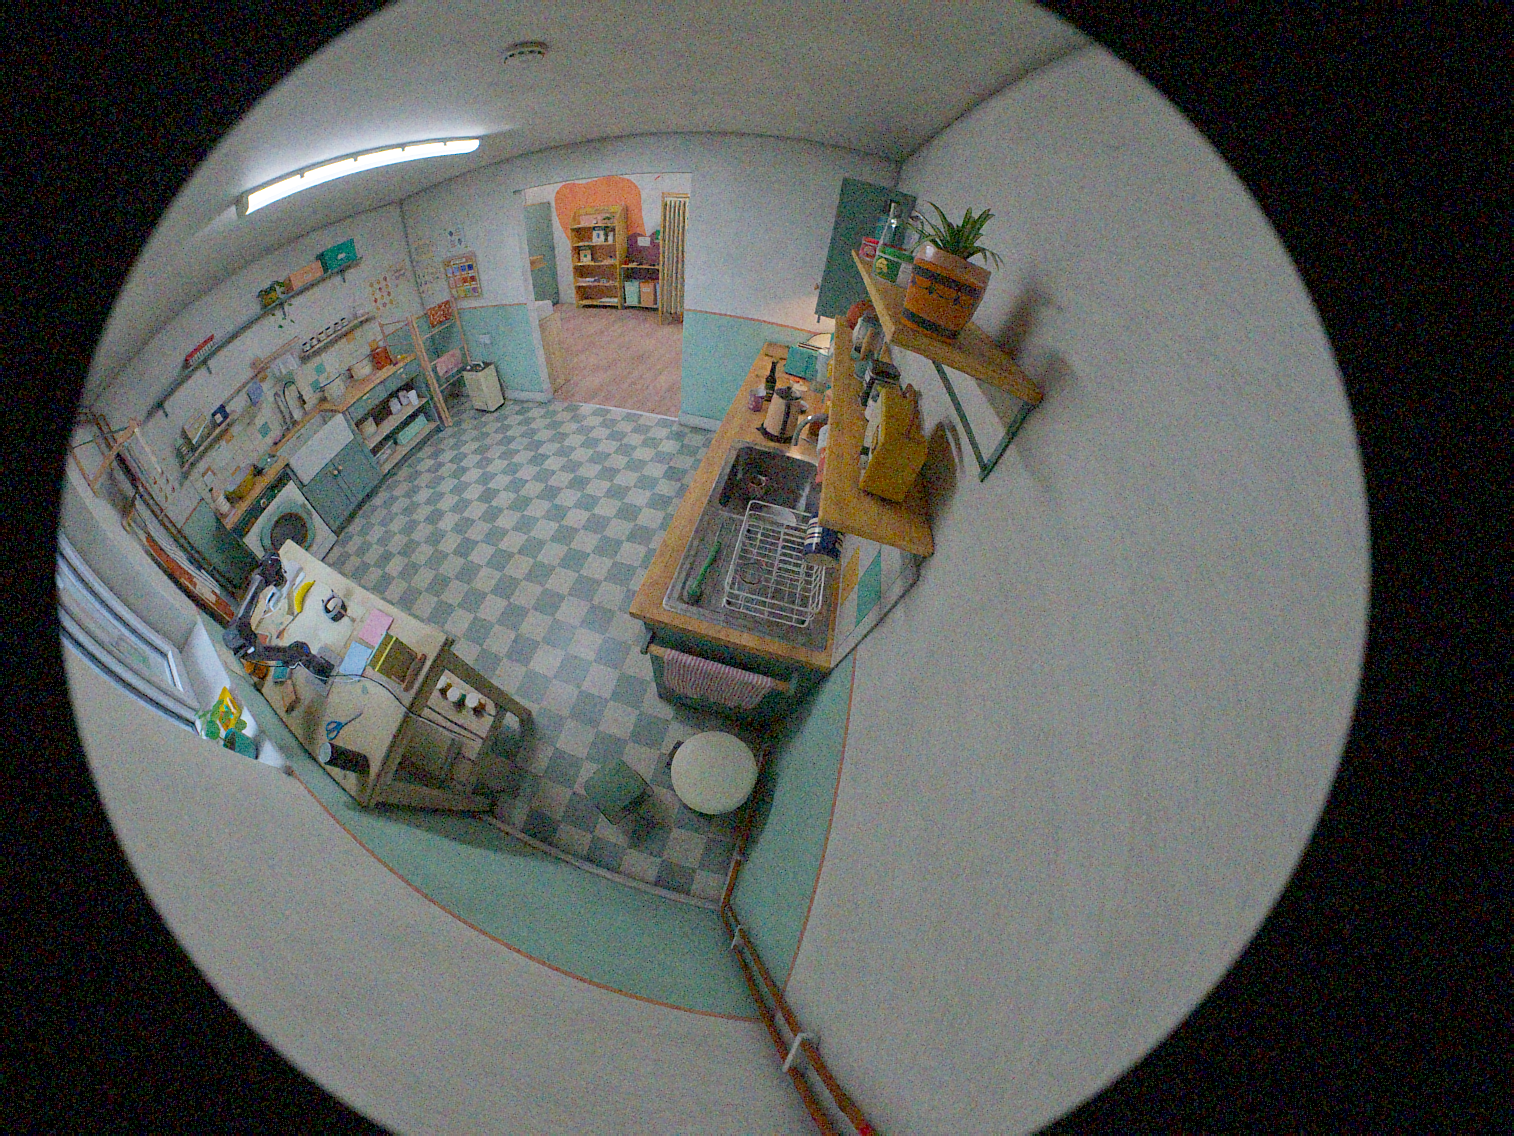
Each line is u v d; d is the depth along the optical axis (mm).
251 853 156
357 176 568
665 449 2972
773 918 663
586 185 3754
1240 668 67
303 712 728
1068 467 282
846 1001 265
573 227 4162
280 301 1031
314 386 1794
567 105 668
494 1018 200
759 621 1089
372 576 2022
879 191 947
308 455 1664
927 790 390
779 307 2183
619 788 1358
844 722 792
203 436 851
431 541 2246
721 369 2695
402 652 856
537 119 762
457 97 332
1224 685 77
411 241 1945
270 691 721
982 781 298
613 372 3793
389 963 191
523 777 1487
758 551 1214
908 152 938
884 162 1189
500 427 3079
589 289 5329
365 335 2084
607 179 3661
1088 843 138
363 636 924
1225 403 78
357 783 664
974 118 332
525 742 1590
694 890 1267
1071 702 221
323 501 1927
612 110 814
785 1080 184
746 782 1108
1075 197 171
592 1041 227
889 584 758
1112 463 216
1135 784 123
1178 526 138
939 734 417
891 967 250
